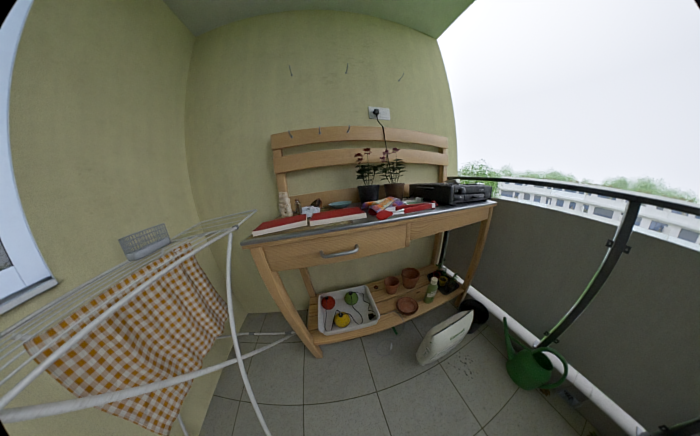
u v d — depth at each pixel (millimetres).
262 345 611
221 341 475
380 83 591
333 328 631
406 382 410
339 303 813
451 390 303
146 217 217
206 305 260
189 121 365
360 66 528
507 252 503
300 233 328
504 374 243
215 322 261
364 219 393
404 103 662
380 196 746
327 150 609
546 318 223
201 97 340
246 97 448
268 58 385
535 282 324
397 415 263
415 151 709
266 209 684
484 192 494
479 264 705
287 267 364
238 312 750
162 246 226
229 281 309
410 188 699
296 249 354
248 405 240
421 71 591
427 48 514
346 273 938
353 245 391
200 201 545
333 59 481
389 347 627
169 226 346
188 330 160
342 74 531
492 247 605
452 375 371
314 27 352
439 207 464
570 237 176
